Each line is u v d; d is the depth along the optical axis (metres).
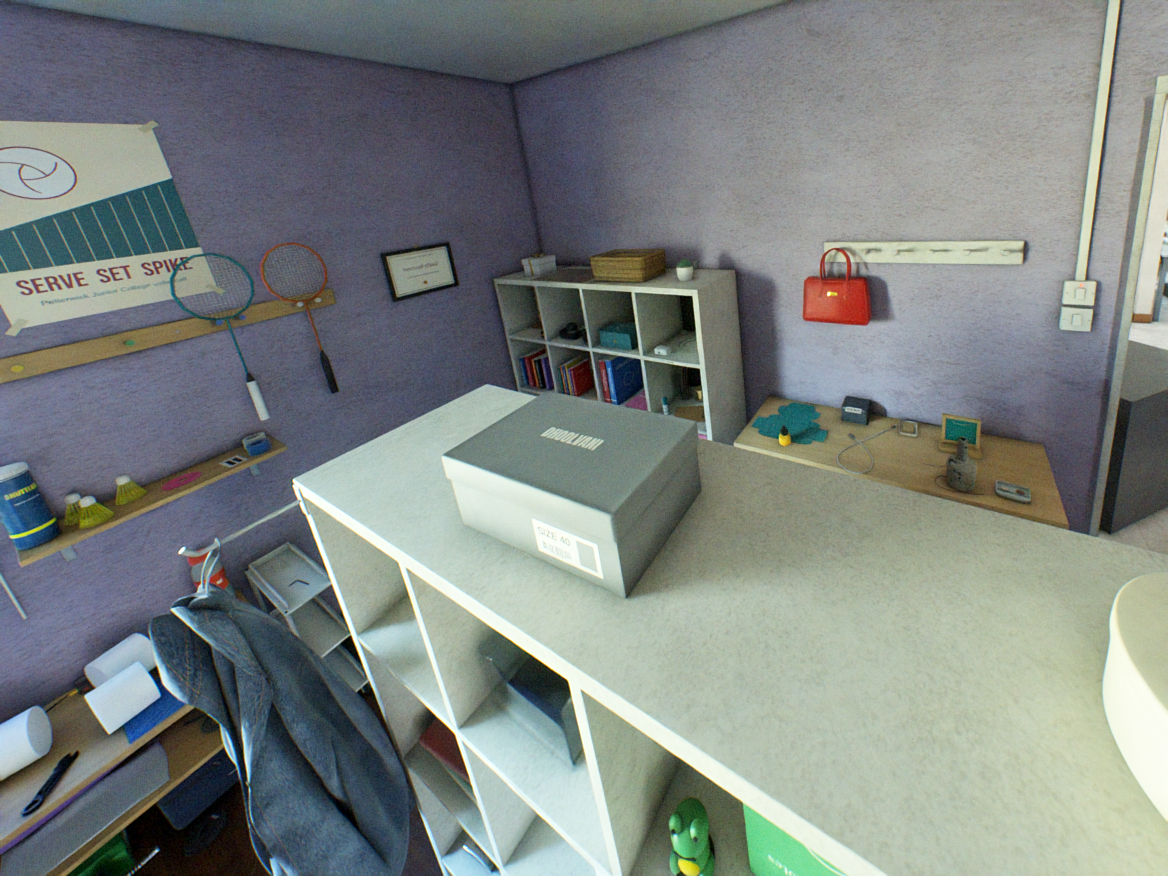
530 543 0.564
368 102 2.008
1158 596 0.364
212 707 0.685
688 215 2.266
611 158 2.415
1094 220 1.478
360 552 0.860
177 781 1.289
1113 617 0.353
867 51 1.677
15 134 1.254
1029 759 0.337
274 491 1.776
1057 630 0.425
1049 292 1.592
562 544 0.529
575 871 0.765
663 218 2.348
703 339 1.933
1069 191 1.491
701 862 0.515
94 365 1.387
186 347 1.554
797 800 0.327
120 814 1.222
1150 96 1.338
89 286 1.373
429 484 0.735
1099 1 1.339
